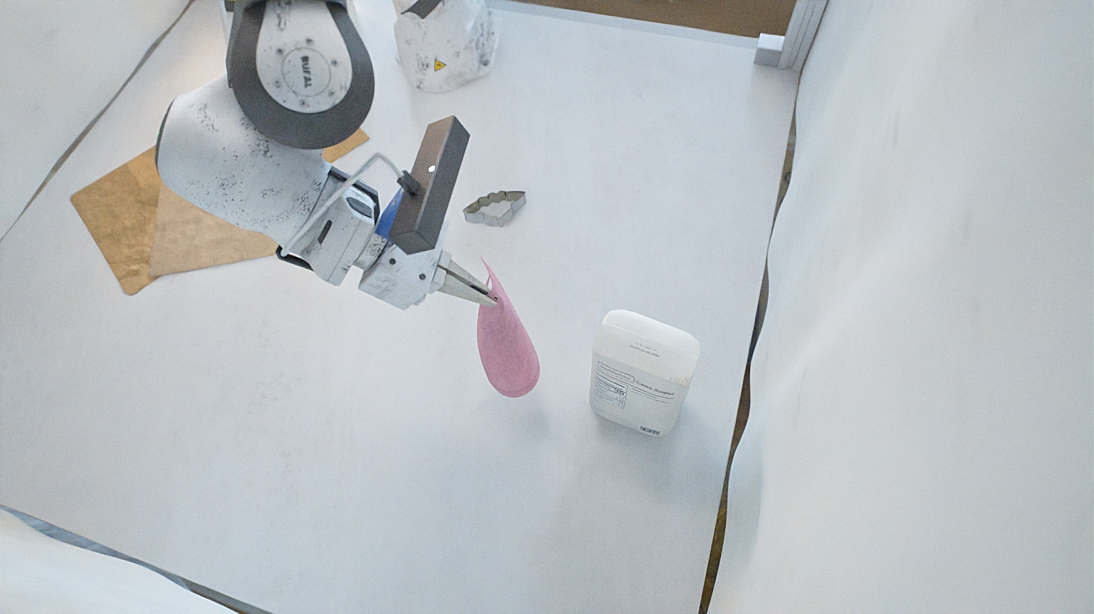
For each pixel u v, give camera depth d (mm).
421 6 987
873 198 472
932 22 439
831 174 664
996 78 315
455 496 803
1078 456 186
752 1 2484
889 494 313
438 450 831
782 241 845
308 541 792
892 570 285
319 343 917
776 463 569
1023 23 301
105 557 759
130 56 1211
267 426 866
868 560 315
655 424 764
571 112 1079
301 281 968
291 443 852
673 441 812
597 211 982
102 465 860
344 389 882
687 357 661
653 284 917
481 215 975
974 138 317
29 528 817
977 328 267
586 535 769
